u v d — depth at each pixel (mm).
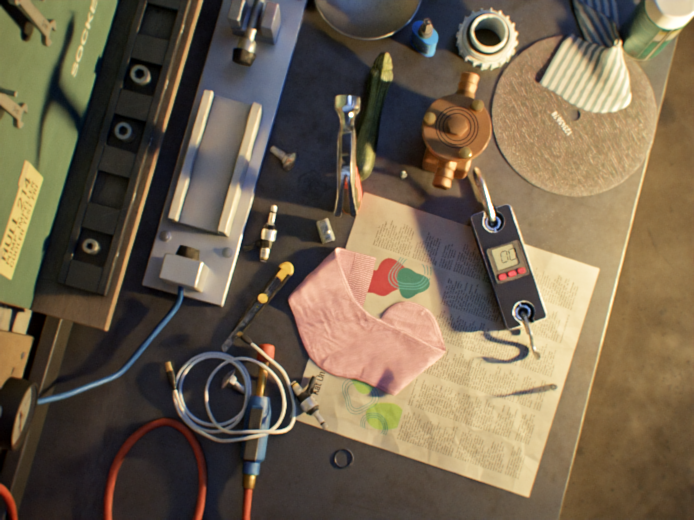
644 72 1753
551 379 1709
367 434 1702
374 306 1720
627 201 1735
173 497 1695
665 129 2659
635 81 1750
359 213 1733
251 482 1674
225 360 1714
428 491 1696
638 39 1679
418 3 1728
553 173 1737
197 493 1696
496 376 1710
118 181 1577
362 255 1725
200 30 1761
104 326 1559
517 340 1715
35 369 1643
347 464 1699
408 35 1759
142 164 1567
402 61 1756
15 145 1337
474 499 1694
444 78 1753
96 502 1695
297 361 1714
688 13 1569
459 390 1708
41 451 1702
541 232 1731
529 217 1733
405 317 1715
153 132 1581
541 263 1725
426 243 1728
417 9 1728
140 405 1708
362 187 1738
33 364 1644
